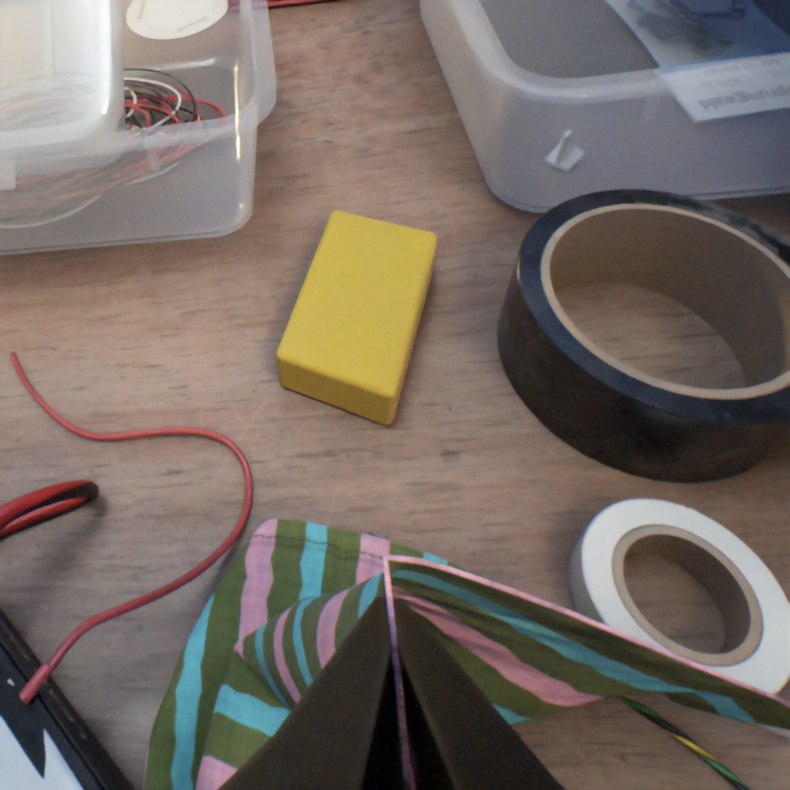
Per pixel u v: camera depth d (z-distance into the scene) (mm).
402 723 89
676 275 276
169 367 318
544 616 131
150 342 330
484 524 245
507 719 173
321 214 359
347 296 290
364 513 256
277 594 240
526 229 323
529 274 255
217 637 232
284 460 277
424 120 388
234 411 296
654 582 222
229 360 313
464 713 73
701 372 262
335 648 126
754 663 190
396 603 99
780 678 187
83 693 239
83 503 279
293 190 375
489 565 236
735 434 210
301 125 409
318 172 380
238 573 246
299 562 245
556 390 245
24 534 281
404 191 356
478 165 356
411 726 83
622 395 219
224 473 279
